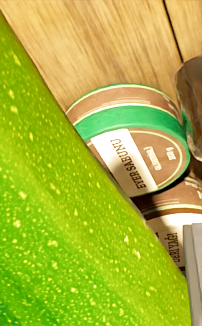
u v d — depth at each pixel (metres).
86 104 0.382
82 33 0.342
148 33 0.348
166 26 0.345
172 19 0.341
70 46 0.350
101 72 0.374
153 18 0.338
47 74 0.370
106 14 0.332
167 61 0.371
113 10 0.330
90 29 0.340
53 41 0.345
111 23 0.338
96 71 0.372
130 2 0.326
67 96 0.391
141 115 0.364
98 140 0.368
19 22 0.330
